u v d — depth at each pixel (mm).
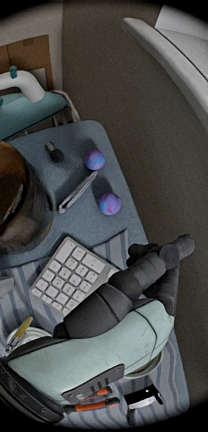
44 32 561
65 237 320
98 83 460
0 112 297
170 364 289
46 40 607
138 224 339
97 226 330
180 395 271
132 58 264
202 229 264
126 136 424
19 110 315
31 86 276
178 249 126
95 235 327
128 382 273
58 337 91
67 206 315
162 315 98
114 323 93
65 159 347
